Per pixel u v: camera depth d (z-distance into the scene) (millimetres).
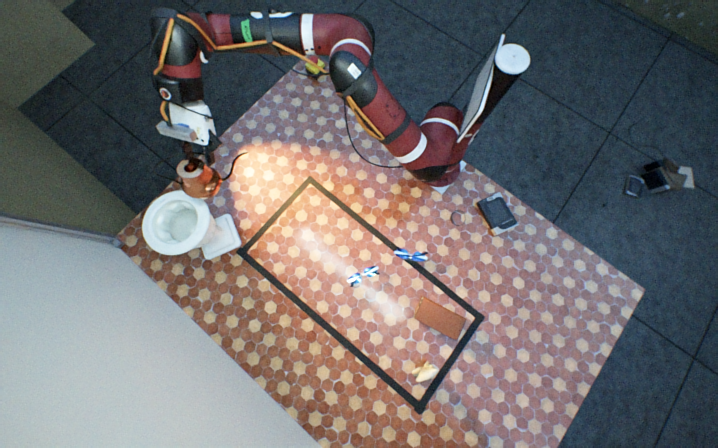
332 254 1145
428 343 1067
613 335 1077
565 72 2375
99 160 2158
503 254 1149
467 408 1015
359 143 1265
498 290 1115
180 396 722
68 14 2489
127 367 681
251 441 767
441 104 885
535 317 1091
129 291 945
